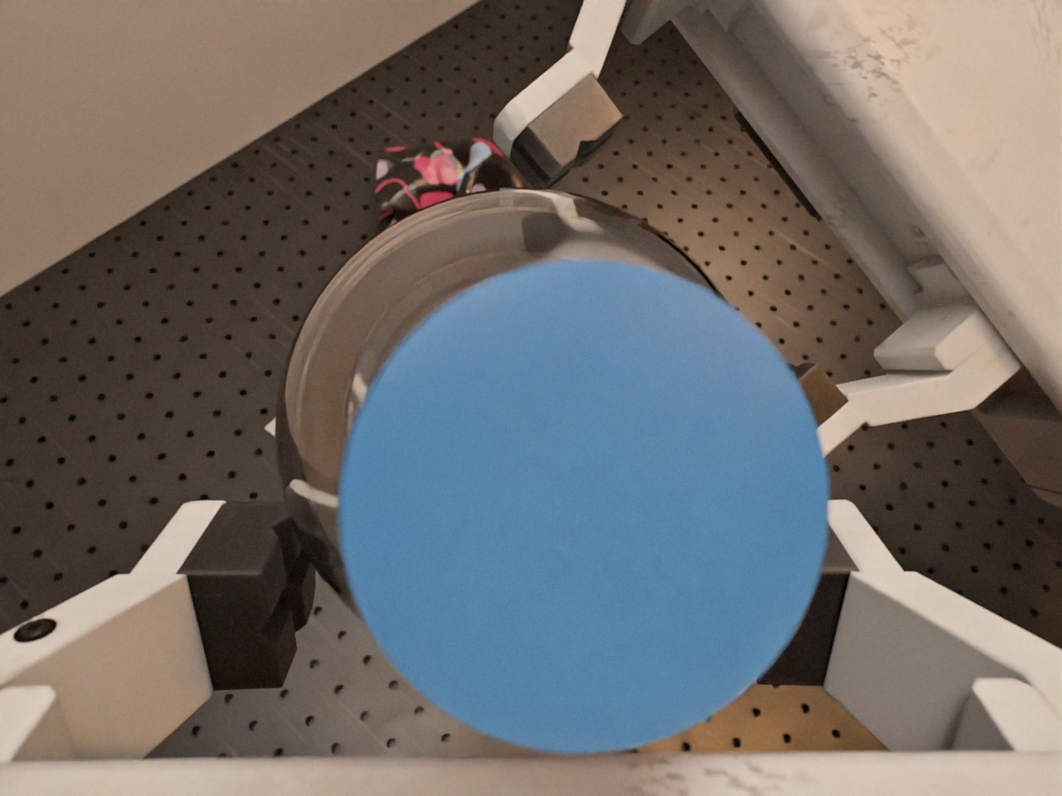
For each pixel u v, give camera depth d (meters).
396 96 0.772
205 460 0.568
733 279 0.695
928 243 0.147
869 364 0.662
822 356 0.662
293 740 0.483
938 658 0.077
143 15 0.566
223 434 0.579
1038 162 0.128
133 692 0.079
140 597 0.078
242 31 0.641
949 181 0.127
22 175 0.571
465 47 0.817
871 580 0.083
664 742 0.501
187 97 0.639
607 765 0.052
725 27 0.150
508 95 0.787
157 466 0.562
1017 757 0.053
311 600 0.103
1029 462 0.158
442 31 0.827
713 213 0.732
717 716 0.512
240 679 0.090
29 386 0.584
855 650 0.086
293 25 0.678
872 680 0.085
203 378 0.600
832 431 0.136
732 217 0.732
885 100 0.125
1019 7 0.127
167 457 0.566
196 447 0.572
